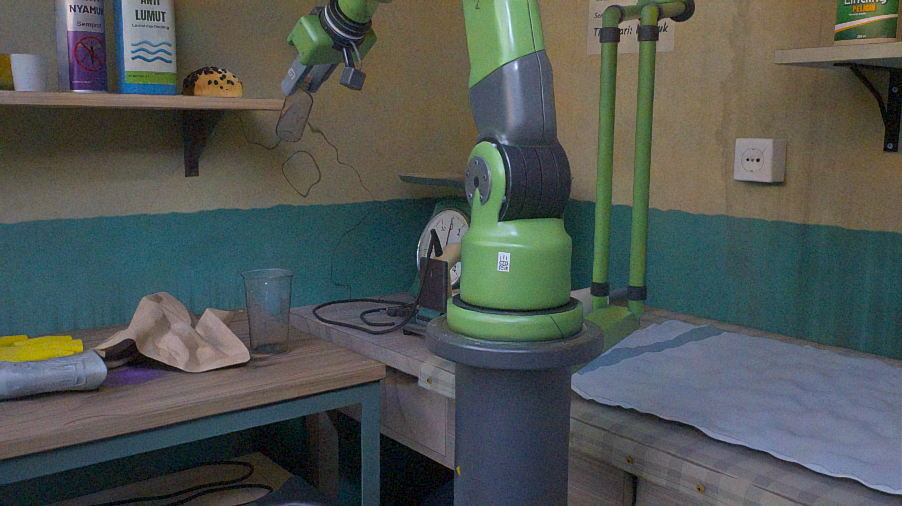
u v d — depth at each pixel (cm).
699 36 149.3
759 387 107.6
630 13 101.7
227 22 145.8
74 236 134.5
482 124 78.8
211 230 148.6
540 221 76.9
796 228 138.1
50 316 133.7
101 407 99.4
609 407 101.7
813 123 134.4
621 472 96.2
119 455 97.6
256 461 147.8
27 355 115.7
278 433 161.9
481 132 78.3
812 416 96.1
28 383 99.5
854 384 108.8
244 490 136.1
